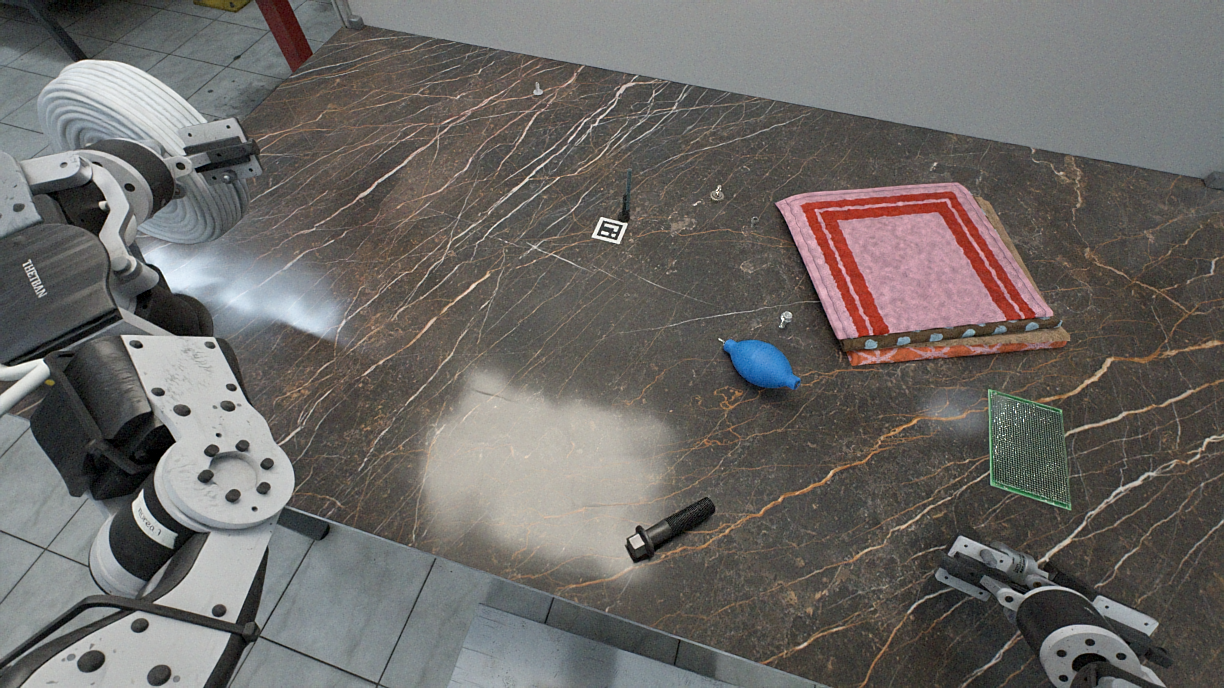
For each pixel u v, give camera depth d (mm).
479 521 540
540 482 561
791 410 608
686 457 577
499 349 646
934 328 635
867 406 611
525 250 729
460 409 604
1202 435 597
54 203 288
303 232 742
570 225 754
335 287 692
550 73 945
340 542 1293
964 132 864
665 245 736
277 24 1783
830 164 827
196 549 237
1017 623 434
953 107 837
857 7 763
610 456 577
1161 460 581
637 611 498
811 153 840
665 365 637
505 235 743
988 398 618
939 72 802
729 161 828
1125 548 533
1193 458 583
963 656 482
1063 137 827
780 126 875
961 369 638
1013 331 639
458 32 977
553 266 715
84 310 265
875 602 505
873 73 830
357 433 588
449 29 978
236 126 434
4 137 2057
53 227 279
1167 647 488
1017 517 548
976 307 648
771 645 485
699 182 803
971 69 786
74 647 187
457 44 990
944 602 505
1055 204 787
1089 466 577
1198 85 723
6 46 2378
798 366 638
